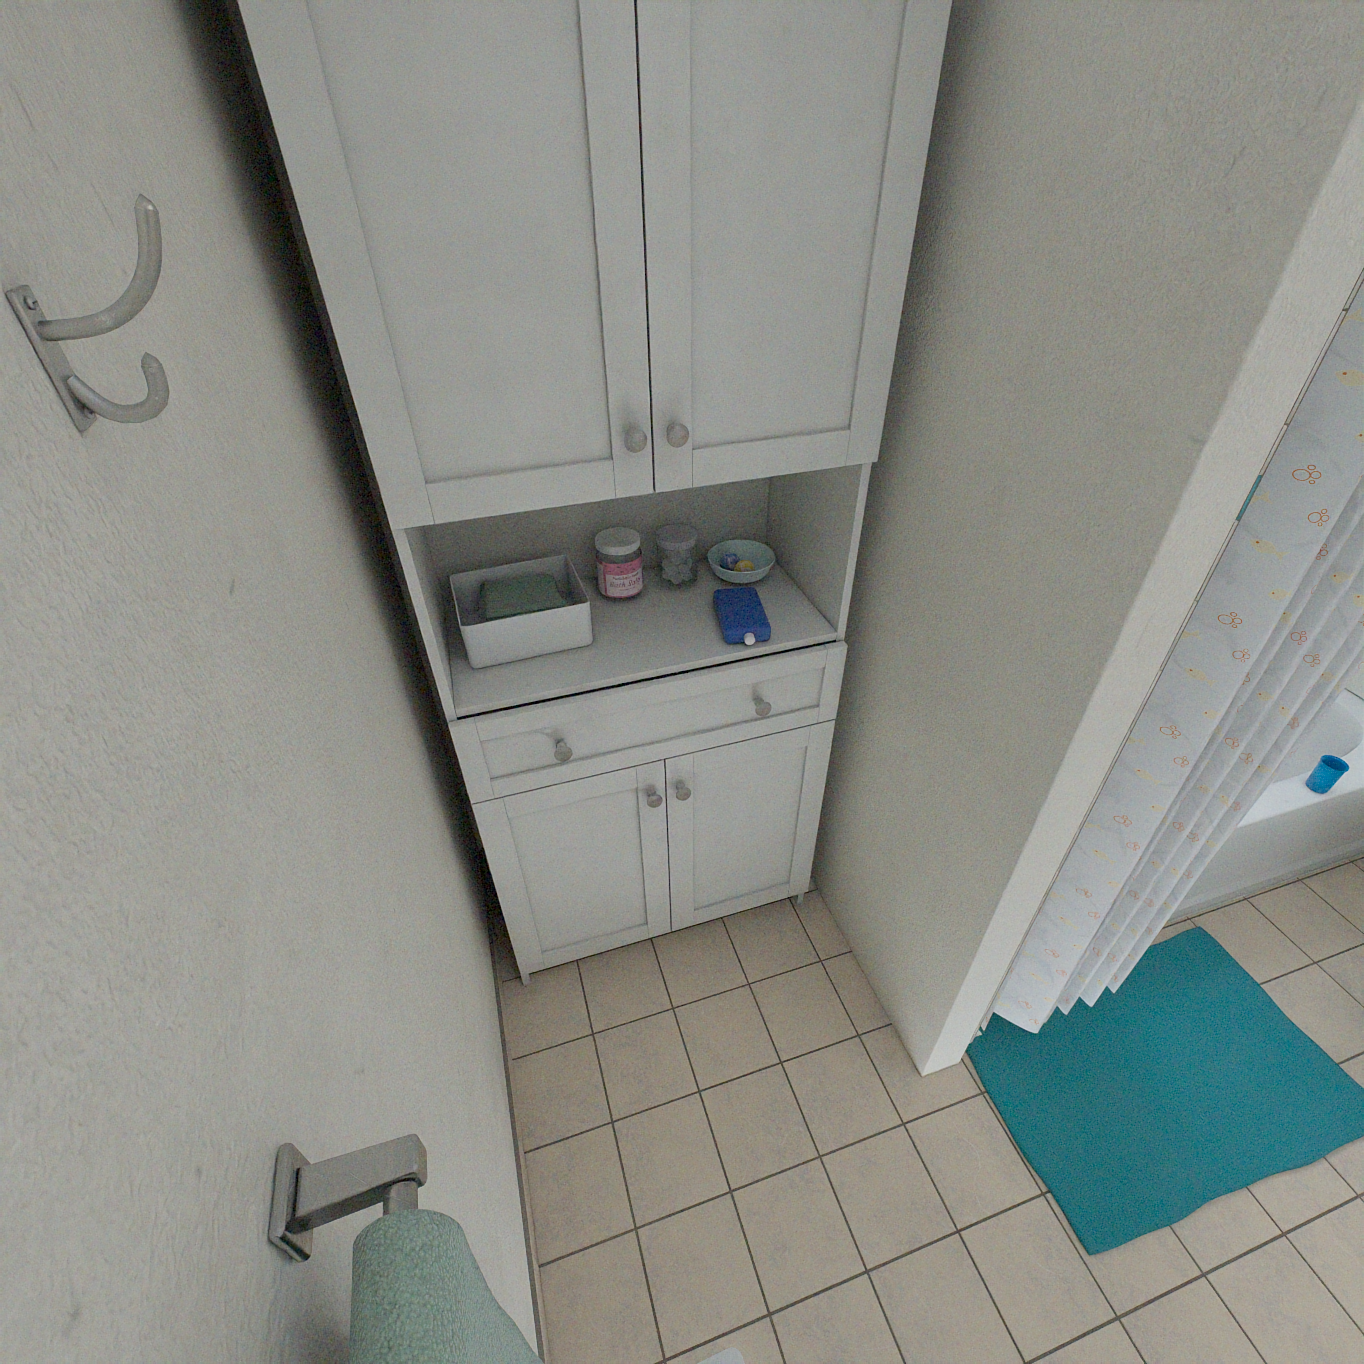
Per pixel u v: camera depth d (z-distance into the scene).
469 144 0.794
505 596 1.392
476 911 1.670
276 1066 0.431
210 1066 0.356
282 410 0.792
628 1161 1.522
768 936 1.934
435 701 1.699
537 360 0.948
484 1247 0.945
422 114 0.767
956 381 1.065
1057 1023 1.737
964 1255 1.393
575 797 1.450
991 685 1.128
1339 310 0.676
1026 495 0.976
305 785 0.598
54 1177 0.242
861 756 1.613
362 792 0.794
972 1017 1.512
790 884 1.897
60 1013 0.260
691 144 0.858
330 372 1.178
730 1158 1.525
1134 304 0.771
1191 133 0.682
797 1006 1.782
